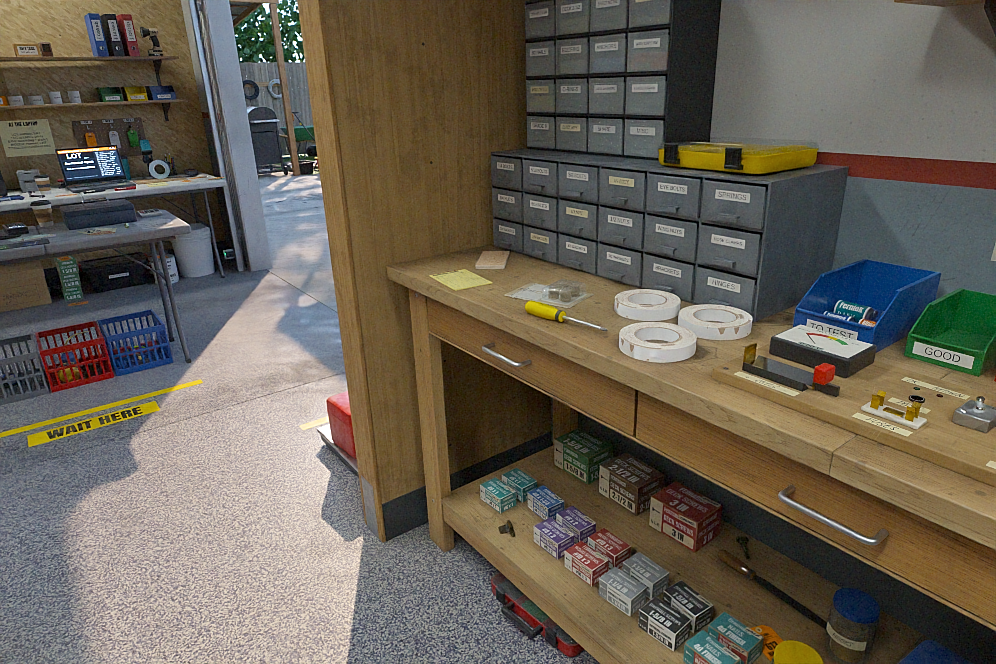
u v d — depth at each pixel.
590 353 1.155
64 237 2.986
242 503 2.261
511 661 1.612
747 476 0.994
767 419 0.904
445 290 1.516
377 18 1.584
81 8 4.572
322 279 4.865
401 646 1.665
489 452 2.227
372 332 1.816
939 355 1.045
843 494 0.873
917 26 1.168
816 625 1.439
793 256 1.281
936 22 1.144
